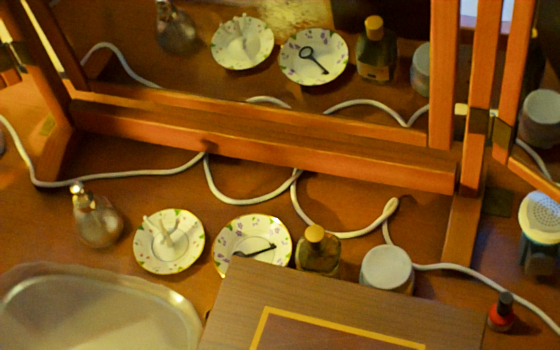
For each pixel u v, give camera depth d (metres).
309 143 1.041
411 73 0.884
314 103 0.987
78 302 1.039
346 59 0.894
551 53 0.734
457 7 0.767
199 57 0.966
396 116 0.964
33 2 0.945
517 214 1.036
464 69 1.014
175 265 1.041
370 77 0.911
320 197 1.082
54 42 1.011
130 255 1.067
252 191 1.099
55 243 1.090
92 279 1.054
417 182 1.030
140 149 1.157
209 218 1.084
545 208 0.908
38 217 1.115
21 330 1.026
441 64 0.848
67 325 1.023
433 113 0.929
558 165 0.843
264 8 0.854
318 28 0.860
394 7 0.799
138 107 1.197
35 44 1.021
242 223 1.055
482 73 0.824
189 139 1.094
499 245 1.016
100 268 1.062
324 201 1.078
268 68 0.949
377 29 0.835
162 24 0.927
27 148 1.181
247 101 1.023
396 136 0.992
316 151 1.035
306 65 0.924
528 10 0.711
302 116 1.011
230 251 1.046
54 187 1.121
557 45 0.720
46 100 1.105
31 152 1.177
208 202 1.097
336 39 0.868
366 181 1.087
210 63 0.971
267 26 0.880
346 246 1.040
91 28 0.972
